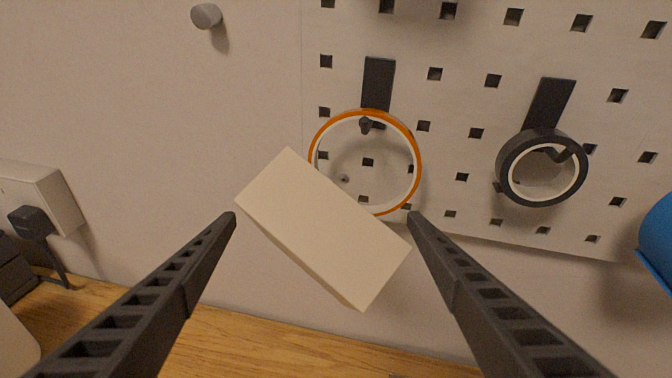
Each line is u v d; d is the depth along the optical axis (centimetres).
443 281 11.0
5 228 51.0
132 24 28.5
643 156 25.9
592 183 25.8
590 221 27.7
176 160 36.1
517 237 30.1
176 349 42.9
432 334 43.9
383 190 30.2
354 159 29.0
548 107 23.1
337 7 22.7
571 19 20.4
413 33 22.6
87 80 32.7
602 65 21.4
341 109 26.7
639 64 20.9
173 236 43.6
